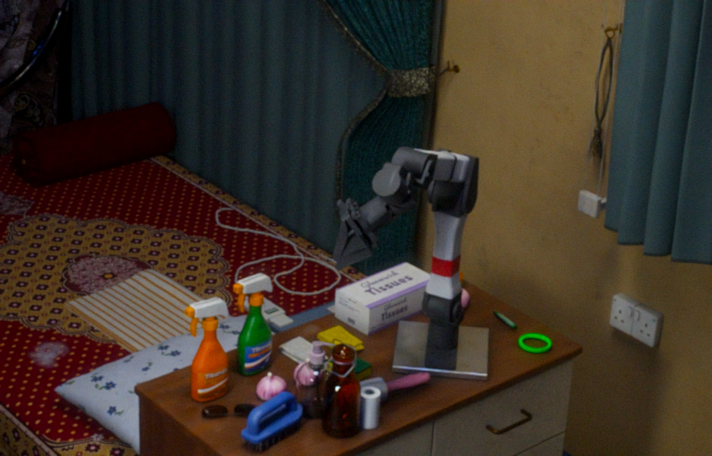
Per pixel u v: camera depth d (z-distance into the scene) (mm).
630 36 3441
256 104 4868
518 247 4186
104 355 3983
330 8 4290
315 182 4660
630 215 3542
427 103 4228
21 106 5498
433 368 3331
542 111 3988
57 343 4024
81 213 4744
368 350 3422
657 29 3356
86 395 3654
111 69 5447
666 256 3778
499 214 4213
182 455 3173
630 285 3896
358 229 2969
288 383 3278
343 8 4266
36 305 4202
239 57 4811
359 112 4358
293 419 3088
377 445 3129
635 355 3943
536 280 4162
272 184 4887
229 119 4998
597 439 4129
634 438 4019
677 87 3353
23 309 4178
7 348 3989
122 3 5334
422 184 2988
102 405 3614
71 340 4042
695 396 3817
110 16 5360
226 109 4986
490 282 4311
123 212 4767
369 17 4201
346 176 4497
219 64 4944
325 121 4565
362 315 3475
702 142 3384
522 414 3433
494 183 4198
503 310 3623
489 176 4207
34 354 3968
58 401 3773
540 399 3459
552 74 3927
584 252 3995
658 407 3925
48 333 4068
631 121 3517
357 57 4386
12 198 4817
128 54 5325
